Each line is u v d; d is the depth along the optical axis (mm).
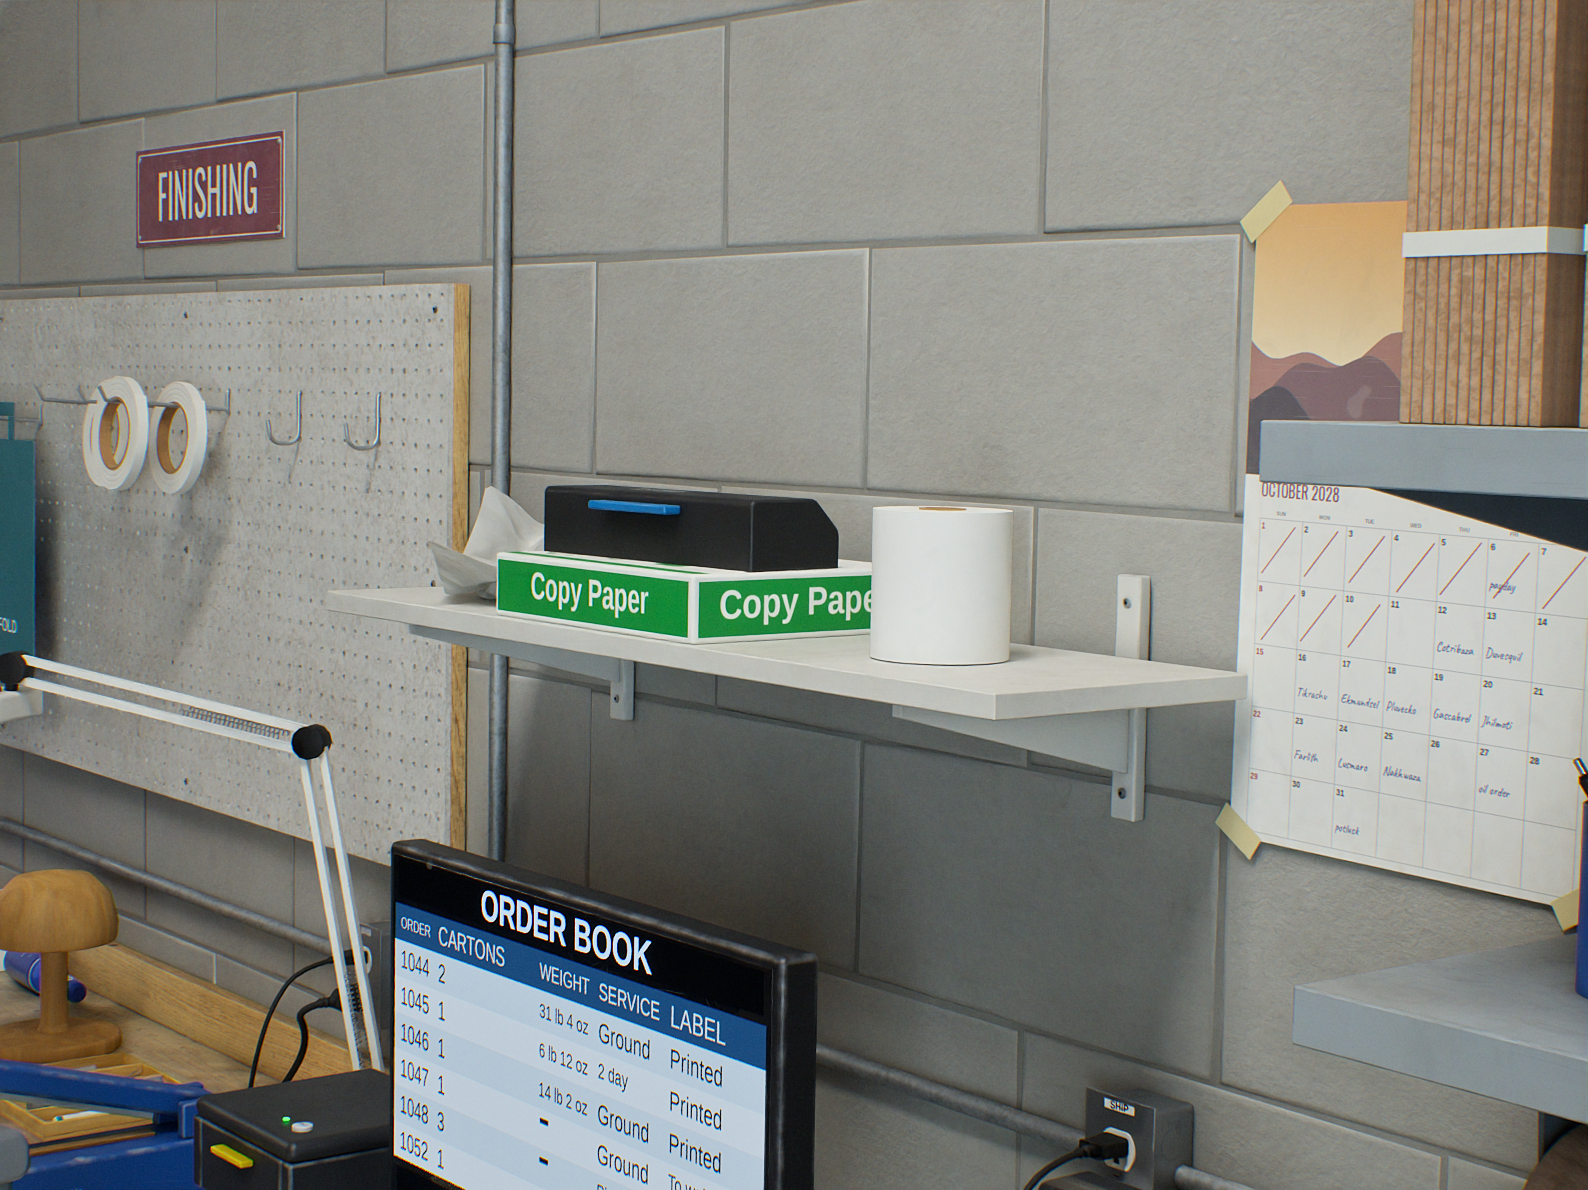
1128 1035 1943
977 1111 2047
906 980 2143
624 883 2465
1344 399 1755
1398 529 1723
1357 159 1745
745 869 2313
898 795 2144
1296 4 1782
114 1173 2472
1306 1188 1811
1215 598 1860
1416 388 1289
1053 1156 2011
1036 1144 2026
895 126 2119
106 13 3330
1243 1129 1856
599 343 2467
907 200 2110
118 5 3301
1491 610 1666
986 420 2044
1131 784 1910
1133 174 1908
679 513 2035
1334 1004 1372
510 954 2041
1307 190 1780
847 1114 2211
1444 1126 1715
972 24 2042
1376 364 1733
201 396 3086
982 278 2042
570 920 1971
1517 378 1243
